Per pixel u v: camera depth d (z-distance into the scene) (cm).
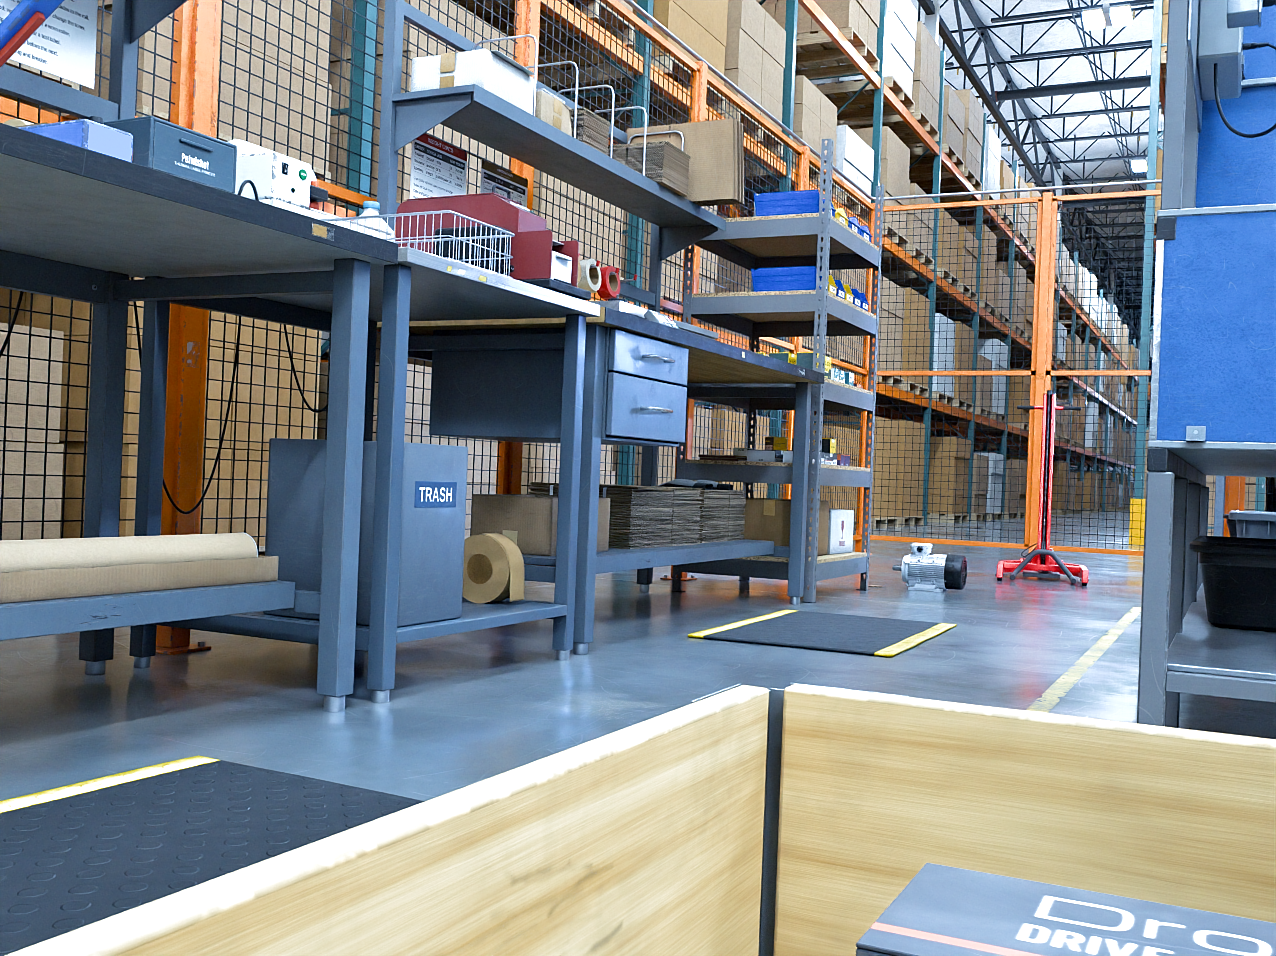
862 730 75.5
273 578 235.6
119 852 142.5
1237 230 192.5
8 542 189.4
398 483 245.0
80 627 193.2
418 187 360.3
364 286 235.1
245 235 213.8
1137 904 58.7
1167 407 196.4
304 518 259.9
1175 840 67.7
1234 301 192.5
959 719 72.9
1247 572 254.4
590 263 436.2
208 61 301.2
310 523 259.2
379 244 232.4
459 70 344.9
